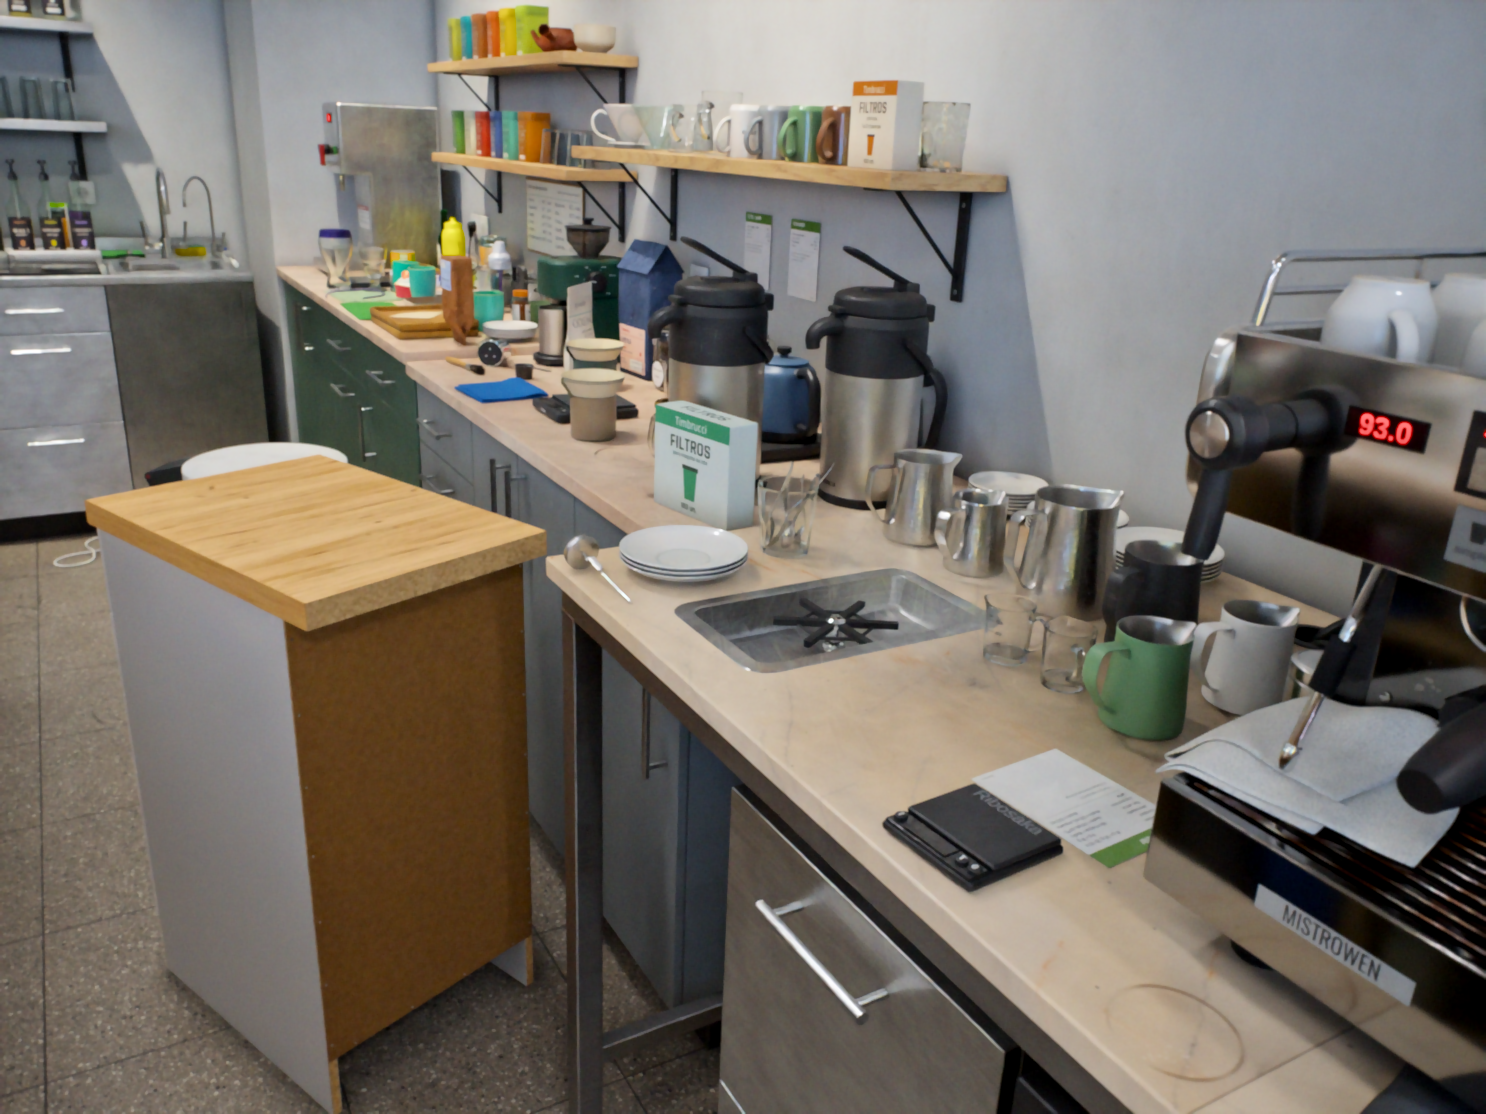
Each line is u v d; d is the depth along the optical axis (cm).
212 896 185.9
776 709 110.1
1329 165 133.1
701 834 177.8
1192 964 78.0
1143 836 92.1
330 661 156.5
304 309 374.7
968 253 187.7
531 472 210.7
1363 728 80.6
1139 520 164.4
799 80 222.2
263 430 427.4
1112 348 164.4
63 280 380.1
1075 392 171.7
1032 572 134.9
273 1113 177.7
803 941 106.0
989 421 188.7
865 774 99.5
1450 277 71.2
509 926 198.0
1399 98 125.3
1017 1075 84.4
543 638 217.5
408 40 410.4
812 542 155.8
